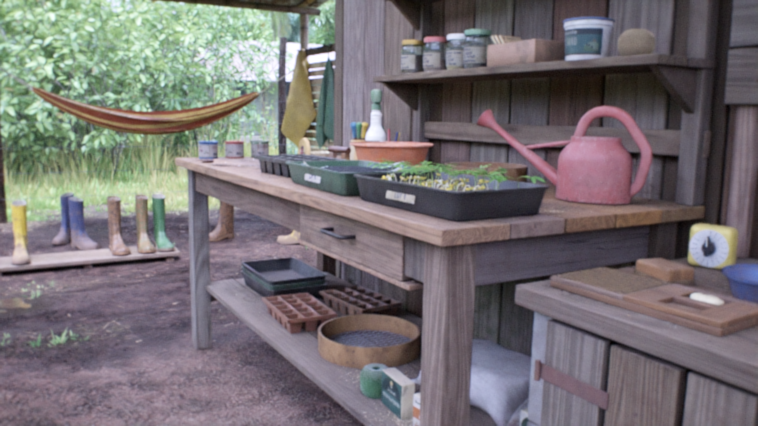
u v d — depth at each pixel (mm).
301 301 2344
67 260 4108
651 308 953
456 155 2298
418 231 1154
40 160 8890
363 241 1439
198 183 2617
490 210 1204
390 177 1405
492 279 1247
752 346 831
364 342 2093
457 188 1290
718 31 1432
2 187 5709
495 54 1772
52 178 8290
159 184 7983
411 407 1560
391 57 2630
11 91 8070
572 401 1049
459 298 1182
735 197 1374
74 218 4730
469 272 1185
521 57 1677
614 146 1435
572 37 1541
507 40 1806
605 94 1718
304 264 2758
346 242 1511
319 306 2295
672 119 1549
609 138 1436
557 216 1266
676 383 879
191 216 2688
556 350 1075
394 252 1328
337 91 3052
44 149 8823
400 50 2569
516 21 1992
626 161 1428
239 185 2168
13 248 4708
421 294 2547
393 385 1581
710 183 1474
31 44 8409
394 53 2609
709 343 842
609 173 1428
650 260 1184
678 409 886
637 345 916
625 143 1621
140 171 9447
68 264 4076
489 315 2193
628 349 958
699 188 1453
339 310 2421
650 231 1472
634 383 941
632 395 945
